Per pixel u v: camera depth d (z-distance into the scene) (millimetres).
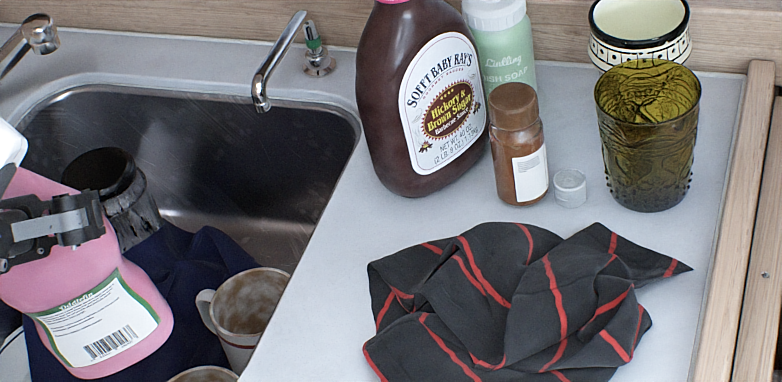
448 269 902
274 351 912
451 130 977
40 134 1215
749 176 942
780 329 1424
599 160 1011
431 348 872
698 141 1009
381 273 935
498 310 884
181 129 1218
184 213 1290
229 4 1191
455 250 939
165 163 1259
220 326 1082
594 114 1054
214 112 1188
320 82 1148
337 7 1151
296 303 944
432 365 858
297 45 1195
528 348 846
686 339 861
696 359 825
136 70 1209
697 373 814
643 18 1001
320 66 1150
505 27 1007
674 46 944
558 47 1104
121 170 1153
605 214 964
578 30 1084
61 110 1227
